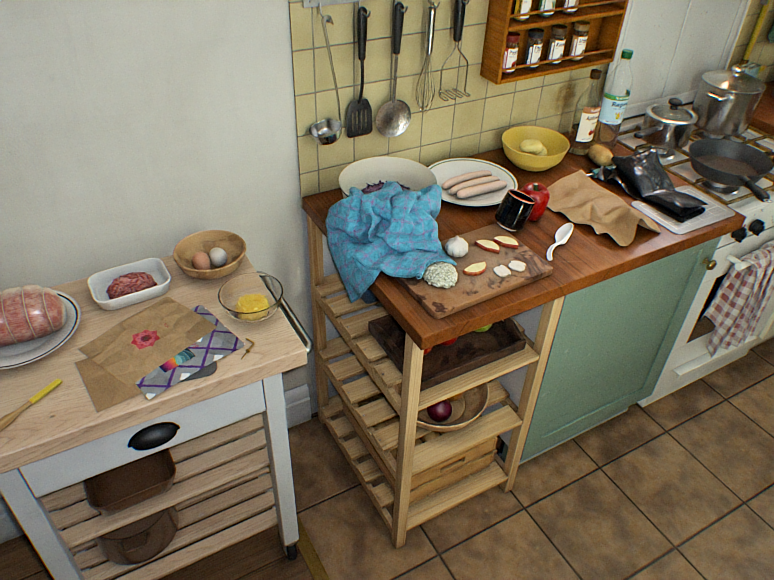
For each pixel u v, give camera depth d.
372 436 1.814
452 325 1.356
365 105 1.659
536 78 1.920
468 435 1.814
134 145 1.442
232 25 1.397
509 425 1.847
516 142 1.971
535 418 1.896
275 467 1.565
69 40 1.259
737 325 2.060
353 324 1.761
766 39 2.380
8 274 1.468
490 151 1.987
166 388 1.238
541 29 1.767
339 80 1.595
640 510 2.067
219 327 1.379
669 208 1.719
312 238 1.777
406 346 1.415
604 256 1.571
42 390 1.218
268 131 1.587
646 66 2.091
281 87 1.538
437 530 1.985
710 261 1.828
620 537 1.988
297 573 1.864
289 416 2.235
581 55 1.846
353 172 1.678
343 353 2.063
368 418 1.849
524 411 1.840
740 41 2.309
